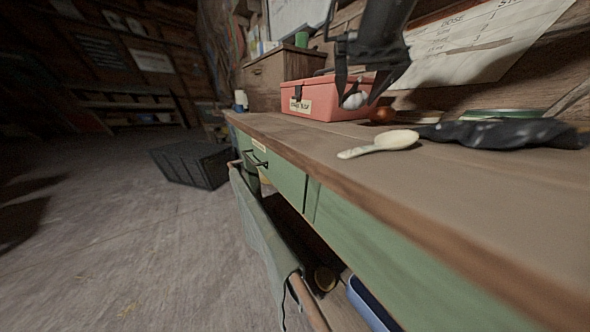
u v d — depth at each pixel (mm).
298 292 234
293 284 243
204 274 729
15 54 2337
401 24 192
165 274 737
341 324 440
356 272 203
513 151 198
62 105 2731
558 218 95
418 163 161
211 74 3369
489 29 367
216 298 652
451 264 91
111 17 2469
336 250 228
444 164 159
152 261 791
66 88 2482
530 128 174
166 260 792
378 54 210
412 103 504
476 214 94
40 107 2717
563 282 66
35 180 1504
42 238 947
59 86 2567
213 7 1819
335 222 206
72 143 2477
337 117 418
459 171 145
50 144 2406
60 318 642
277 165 326
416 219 97
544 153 191
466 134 205
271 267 321
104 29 2567
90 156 2024
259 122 404
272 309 620
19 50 2399
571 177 140
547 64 336
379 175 135
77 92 2640
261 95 911
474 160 171
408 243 127
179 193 1299
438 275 117
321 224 242
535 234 84
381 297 178
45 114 2769
